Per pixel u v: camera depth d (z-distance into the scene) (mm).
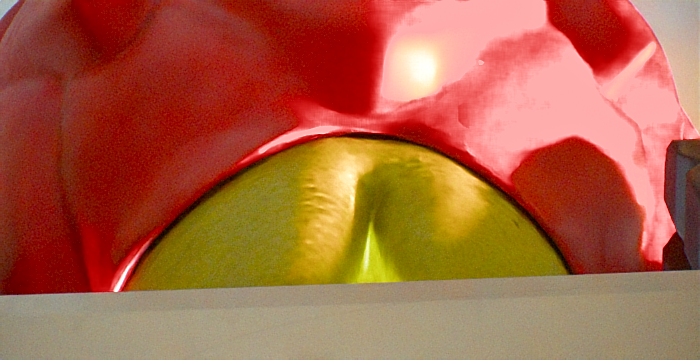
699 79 266
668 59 265
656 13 264
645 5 264
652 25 264
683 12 264
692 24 264
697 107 267
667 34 265
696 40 265
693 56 265
